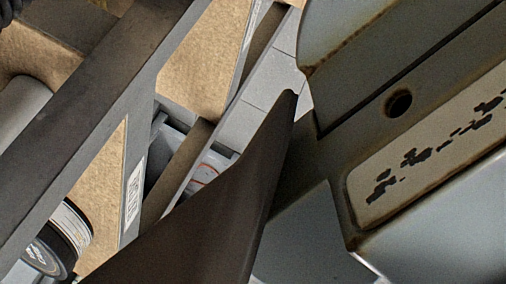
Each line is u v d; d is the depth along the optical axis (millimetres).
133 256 77
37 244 564
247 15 700
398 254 97
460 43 105
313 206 114
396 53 117
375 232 95
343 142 113
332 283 124
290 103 119
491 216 92
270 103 1953
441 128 97
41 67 450
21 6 330
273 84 1889
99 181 523
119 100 394
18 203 339
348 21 129
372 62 121
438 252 96
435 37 111
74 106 383
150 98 470
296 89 1849
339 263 121
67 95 388
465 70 101
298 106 1894
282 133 110
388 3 127
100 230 593
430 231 94
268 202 94
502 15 102
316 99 128
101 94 391
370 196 100
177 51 809
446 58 106
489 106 93
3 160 355
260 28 999
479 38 103
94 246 630
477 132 92
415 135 101
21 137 366
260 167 100
